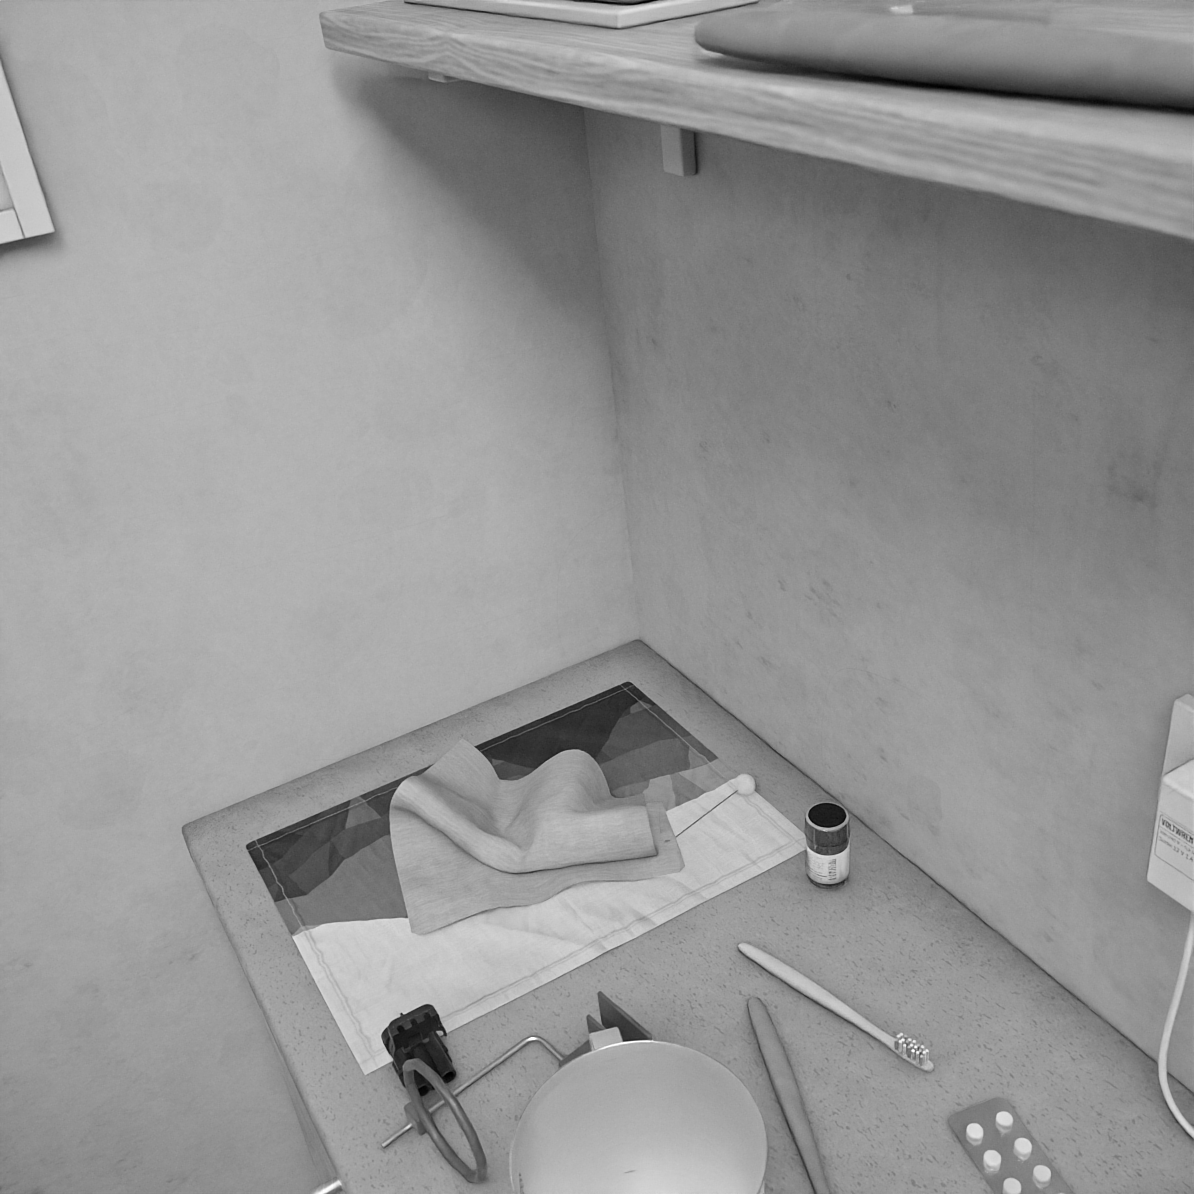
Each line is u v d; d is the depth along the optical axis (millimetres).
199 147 826
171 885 1037
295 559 977
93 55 775
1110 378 607
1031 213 615
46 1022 1029
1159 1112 712
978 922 844
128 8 774
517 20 655
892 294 721
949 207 660
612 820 900
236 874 956
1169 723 648
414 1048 784
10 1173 1070
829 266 761
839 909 866
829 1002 792
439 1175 723
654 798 982
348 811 1005
